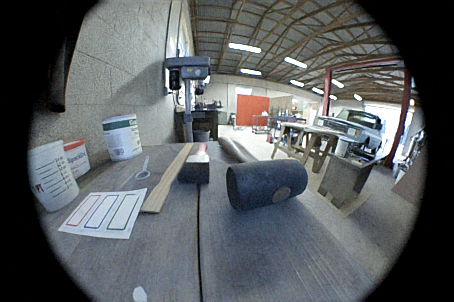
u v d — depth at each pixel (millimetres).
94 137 280
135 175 183
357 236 508
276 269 61
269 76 6506
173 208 124
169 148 345
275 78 7293
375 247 343
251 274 60
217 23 2833
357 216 689
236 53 4743
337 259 53
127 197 124
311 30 2474
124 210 103
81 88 184
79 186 117
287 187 109
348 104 6801
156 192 142
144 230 88
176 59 895
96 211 86
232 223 109
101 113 306
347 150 798
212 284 53
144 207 113
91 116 255
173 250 75
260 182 104
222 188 168
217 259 72
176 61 904
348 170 781
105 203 103
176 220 108
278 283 50
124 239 71
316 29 2288
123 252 59
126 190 140
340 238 557
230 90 7132
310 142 1373
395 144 1330
